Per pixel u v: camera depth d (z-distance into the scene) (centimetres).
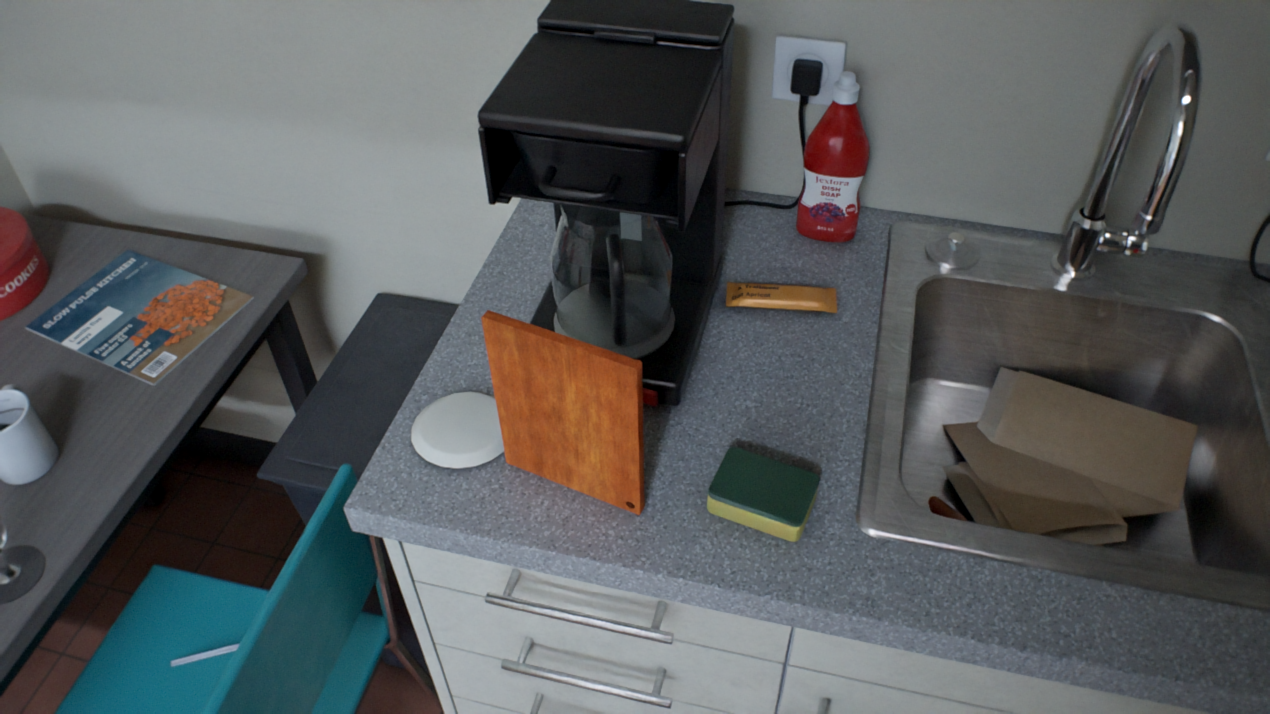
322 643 110.8
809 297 114.7
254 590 142.3
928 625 85.8
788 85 119.9
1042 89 113.1
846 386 106.7
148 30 140.4
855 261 121.9
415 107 138.0
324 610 110.1
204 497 210.9
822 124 114.6
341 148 146.8
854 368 108.6
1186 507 114.7
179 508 208.8
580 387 85.7
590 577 93.3
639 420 85.5
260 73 140.8
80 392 131.6
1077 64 110.0
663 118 83.7
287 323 155.3
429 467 99.6
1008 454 117.6
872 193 128.8
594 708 122.8
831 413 103.9
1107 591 87.8
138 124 154.0
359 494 97.3
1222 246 120.9
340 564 112.4
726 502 92.4
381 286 165.9
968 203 126.1
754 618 91.0
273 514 207.4
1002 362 125.8
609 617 105.8
